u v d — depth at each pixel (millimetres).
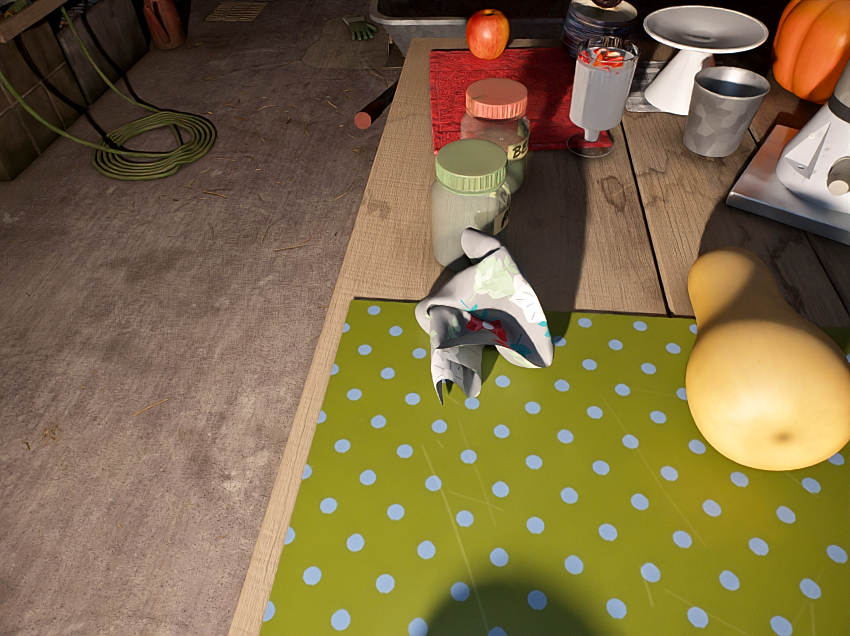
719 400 386
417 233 633
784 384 364
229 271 1779
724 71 709
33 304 1708
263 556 397
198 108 2523
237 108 2511
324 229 1907
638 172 700
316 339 1575
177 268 1797
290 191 2064
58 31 2390
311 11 3286
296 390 1460
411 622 363
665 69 797
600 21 825
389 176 712
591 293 561
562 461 436
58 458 1348
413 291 571
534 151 740
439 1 2071
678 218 636
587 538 396
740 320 409
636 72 882
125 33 2777
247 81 2691
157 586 1142
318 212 1972
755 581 373
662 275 578
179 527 1224
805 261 581
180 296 1710
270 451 1342
